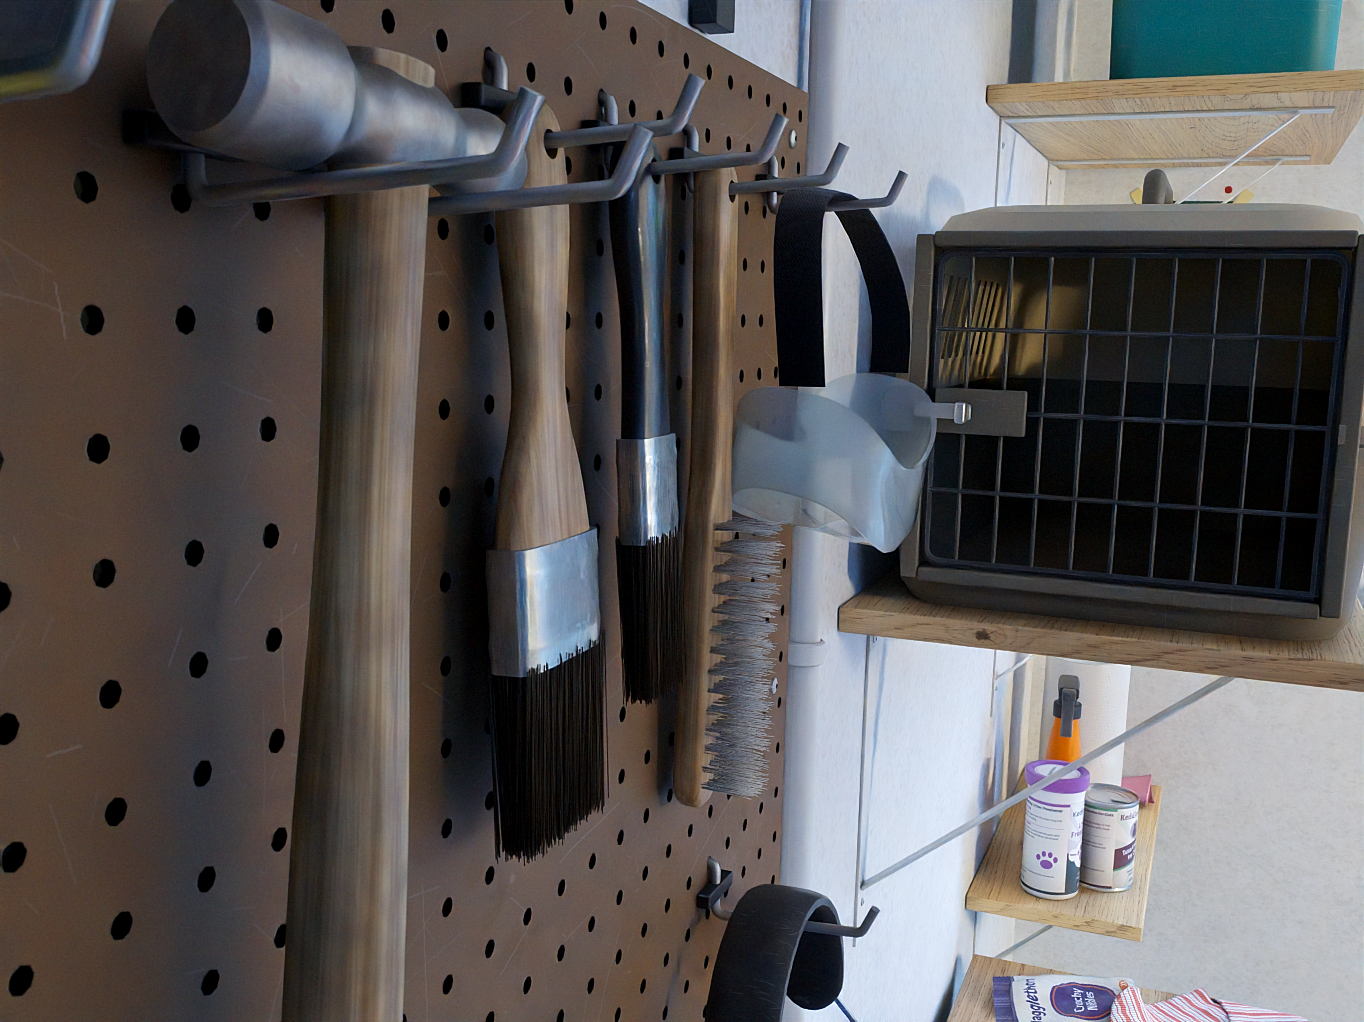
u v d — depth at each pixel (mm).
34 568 251
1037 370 1315
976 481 1242
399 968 303
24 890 255
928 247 868
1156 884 1992
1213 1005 1433
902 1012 1256
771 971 577
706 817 617
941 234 863
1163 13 1271
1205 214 831
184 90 242
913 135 1004
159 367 276
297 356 317
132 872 281
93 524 263
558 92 427
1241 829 1934
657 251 455
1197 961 1985
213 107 239
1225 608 829
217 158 283
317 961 288
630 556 460
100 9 152
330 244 280
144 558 277
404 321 287
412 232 287
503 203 304
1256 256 798
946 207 1140
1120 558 1094
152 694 282
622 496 458
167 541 283
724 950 590
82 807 267
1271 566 1074
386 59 276
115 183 262
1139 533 1224
